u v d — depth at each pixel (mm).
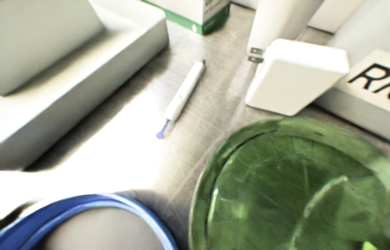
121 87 209
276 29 172
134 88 208
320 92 135
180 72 220
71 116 169
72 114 169
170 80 213
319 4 148
